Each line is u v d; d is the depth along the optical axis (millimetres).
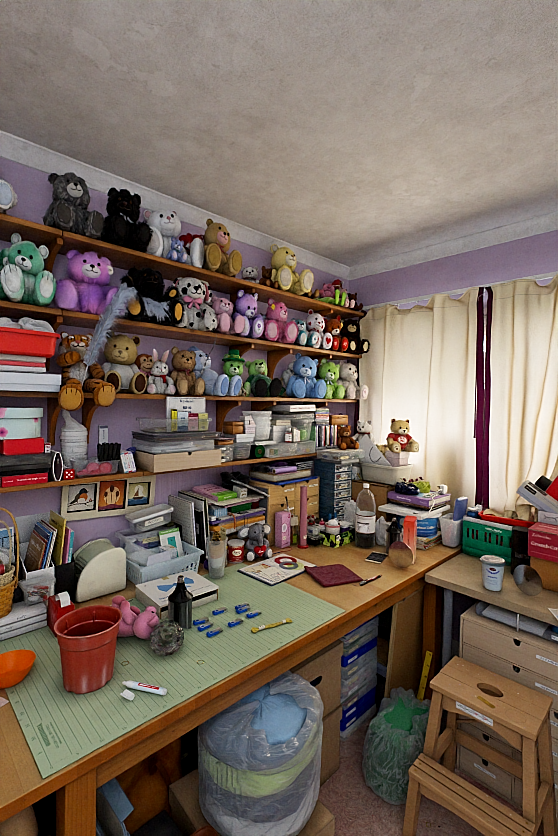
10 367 1357
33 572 1429
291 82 1244
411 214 2100
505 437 2162
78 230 1532
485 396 2180
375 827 1471
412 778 1421
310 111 1367
